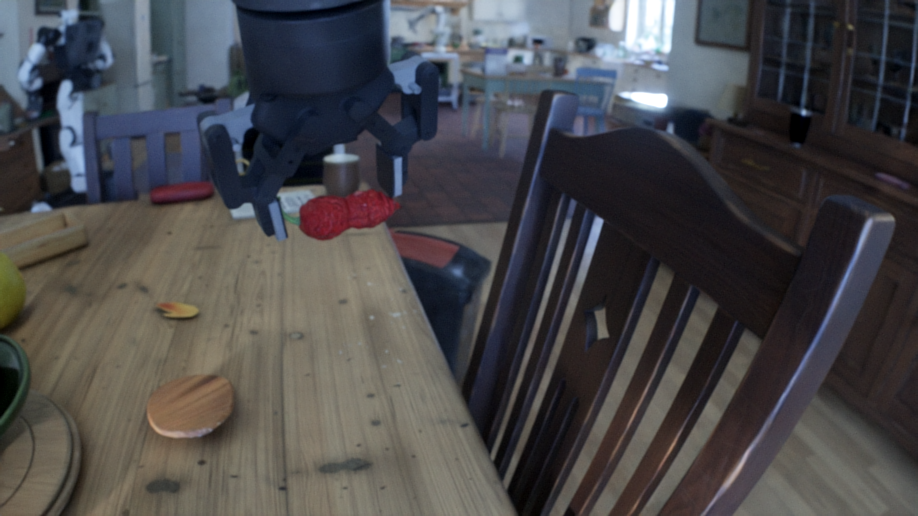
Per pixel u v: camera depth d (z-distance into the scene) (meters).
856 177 1.391
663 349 0.375
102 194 1.288
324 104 0.287
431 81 0.315
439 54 6.777
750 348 2.019
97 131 1.223
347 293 0.825
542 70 4.411
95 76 2.779
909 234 1.234
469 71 5.064
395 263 0.928
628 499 0.389
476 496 0.468
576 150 0.502
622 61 7.155
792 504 1.242
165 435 0.491
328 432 0.542
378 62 0.259
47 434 0.451
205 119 0.265
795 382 0.249
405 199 3.612
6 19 2.829
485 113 4.869
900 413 1.261
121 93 5.502
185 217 1.121
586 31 9.133
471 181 4.051
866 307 1.431
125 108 5.599
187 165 1.302
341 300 0.804
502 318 0.653
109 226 1.069
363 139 5.390
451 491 0.474
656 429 1.596
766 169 1.830
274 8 0.211
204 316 0.744
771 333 0.268
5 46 2.925
